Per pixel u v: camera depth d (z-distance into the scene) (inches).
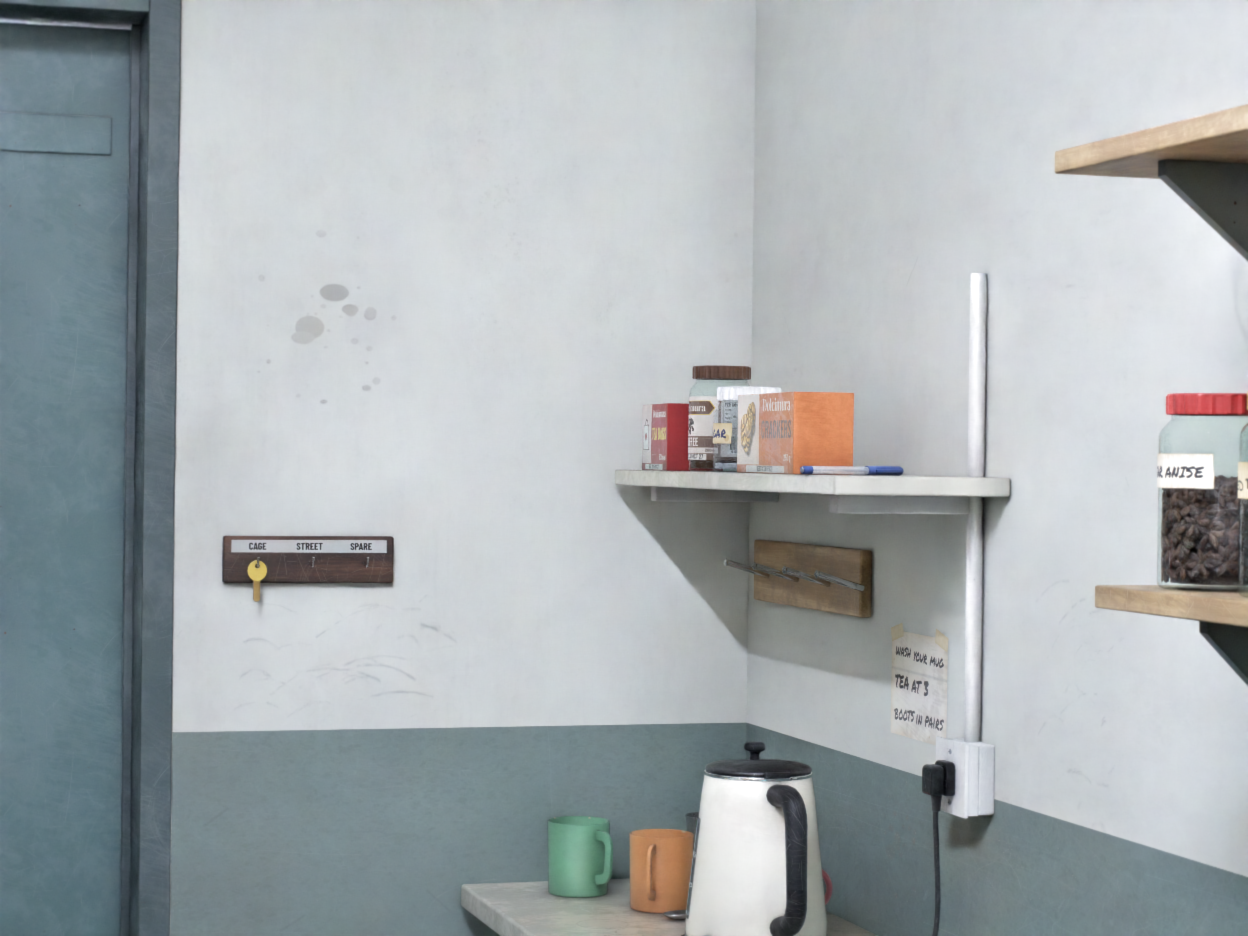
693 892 110.77
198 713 128.69
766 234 134.84
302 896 130.27
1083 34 99.94
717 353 136.36
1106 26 98.09
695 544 136.10
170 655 128.11
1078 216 100.21
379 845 131.39
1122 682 96.28
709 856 109.97
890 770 117.84
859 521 121.85
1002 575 106.53
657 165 135.31
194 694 128.63
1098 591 79.48
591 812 134.60
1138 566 95.18
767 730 133.83
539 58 133.43
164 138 127.80
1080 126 100.12
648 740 135.46
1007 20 106.63
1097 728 98.18
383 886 131.47
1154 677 93.90
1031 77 104.38
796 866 106.56
